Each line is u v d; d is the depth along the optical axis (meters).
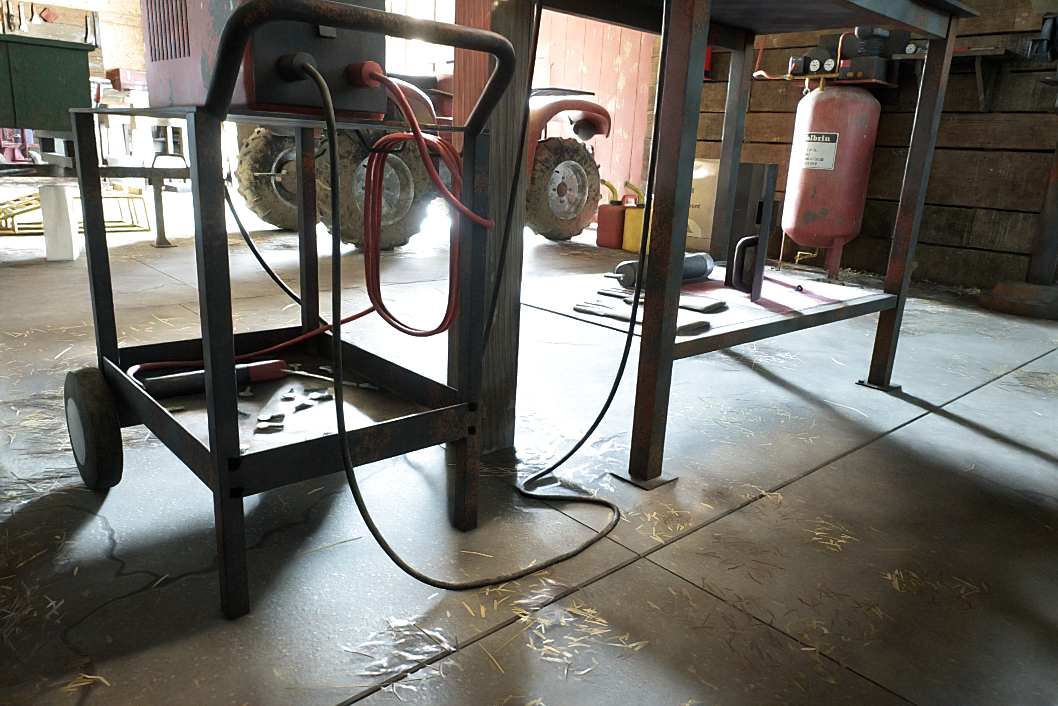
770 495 1.185
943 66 1.600
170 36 0.924
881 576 0.967
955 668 0.795
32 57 2.581
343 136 3.365
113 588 0.855
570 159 4.287
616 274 1.618
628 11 1.625
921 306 2.921
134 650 0.755
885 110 3.521
